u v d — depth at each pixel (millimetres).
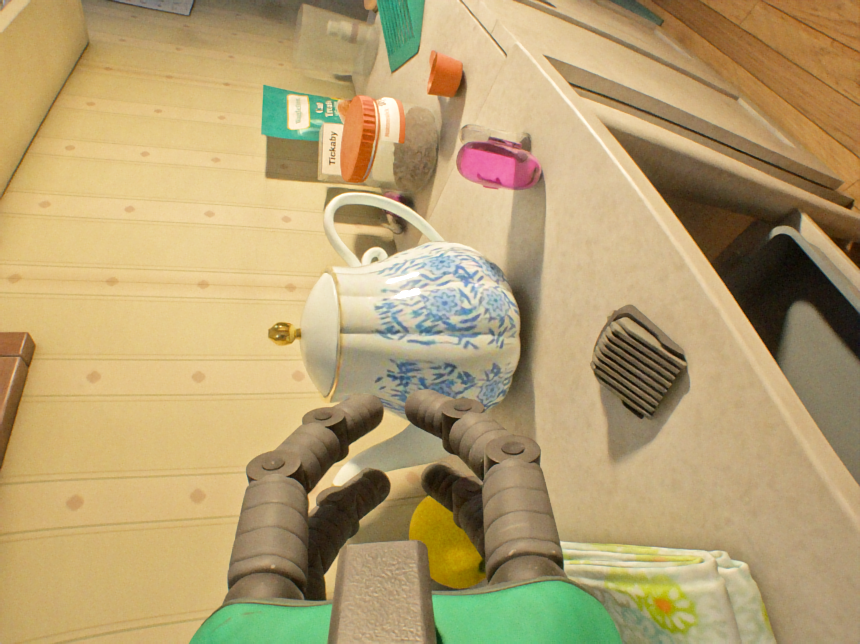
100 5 862
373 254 367
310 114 694
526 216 354
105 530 355
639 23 924
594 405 284
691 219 660
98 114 658
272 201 671
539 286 339
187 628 335
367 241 688
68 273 483
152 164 633
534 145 344
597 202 283
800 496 167
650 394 244
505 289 328
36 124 583
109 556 345
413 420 183
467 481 186
